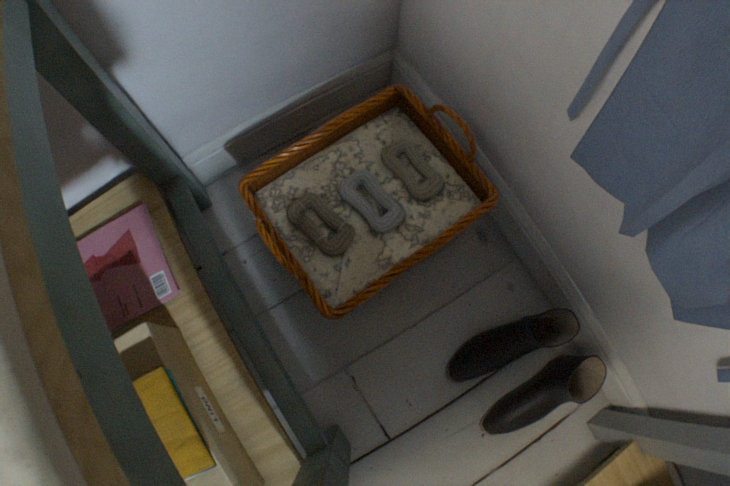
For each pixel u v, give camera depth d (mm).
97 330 230
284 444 673
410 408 902
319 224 831
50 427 95
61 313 200
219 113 871
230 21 660
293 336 947
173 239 773
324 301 734
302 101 984
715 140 326
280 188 853
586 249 745
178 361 634
